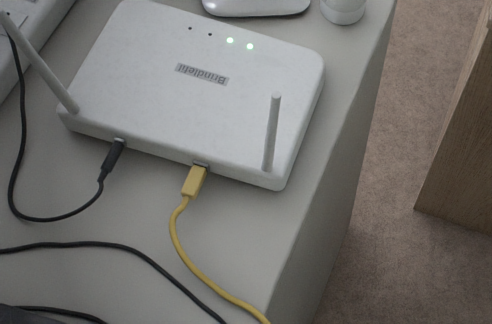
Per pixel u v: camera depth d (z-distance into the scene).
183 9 0.689
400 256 1.370
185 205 0.575
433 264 1.373
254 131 0.600
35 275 0.553
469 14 1.675
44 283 0.551
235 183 0.614
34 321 0.351
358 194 1.416
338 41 0.701
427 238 1.396
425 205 1.385
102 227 0.578
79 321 0.542
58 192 0.586
